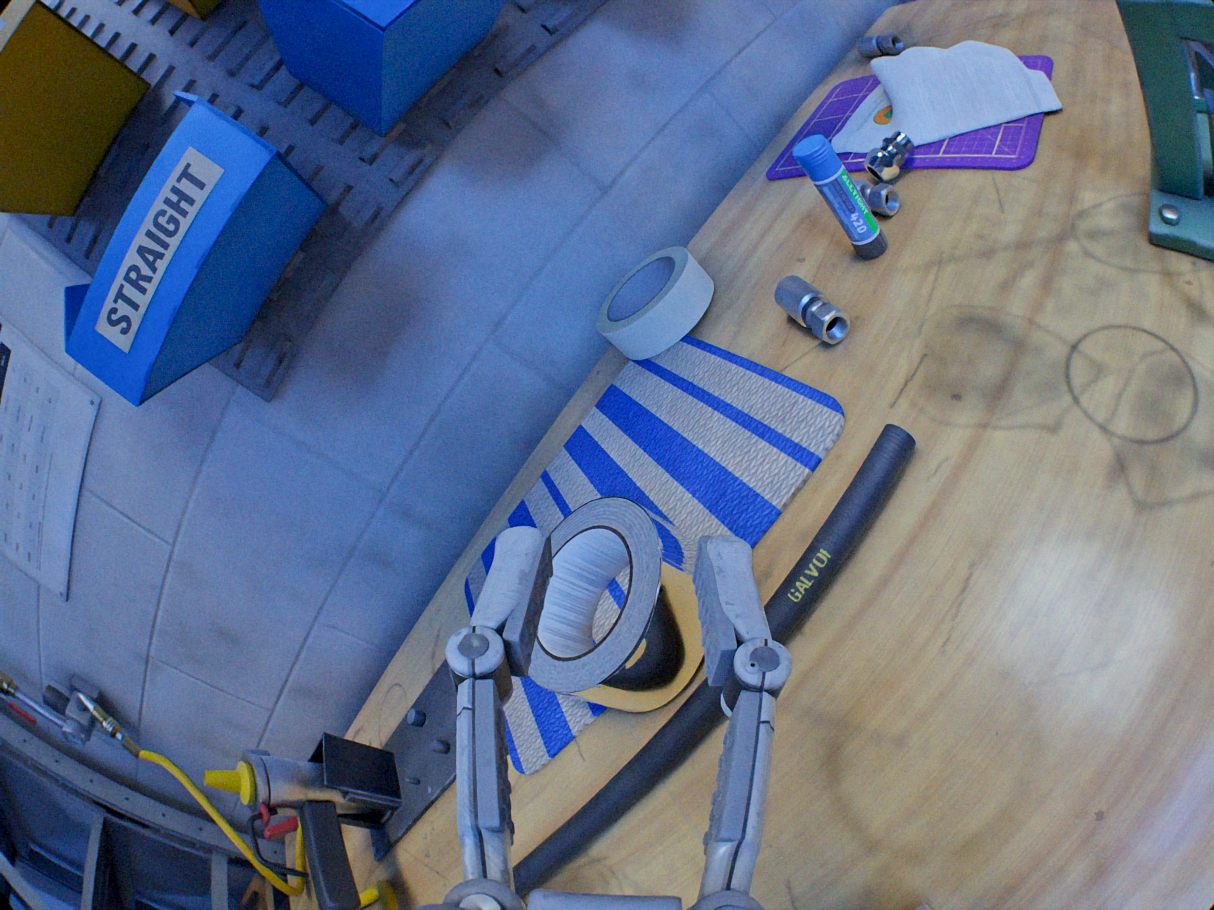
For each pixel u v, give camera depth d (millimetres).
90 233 238
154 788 438
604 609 316
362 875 347
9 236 177
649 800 218
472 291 461
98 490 329
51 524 296
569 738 276
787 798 172
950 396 211
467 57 354
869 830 138
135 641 389
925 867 111
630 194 490
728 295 402
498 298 475
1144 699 81
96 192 228
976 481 183
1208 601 72
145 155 246
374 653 550
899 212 294
